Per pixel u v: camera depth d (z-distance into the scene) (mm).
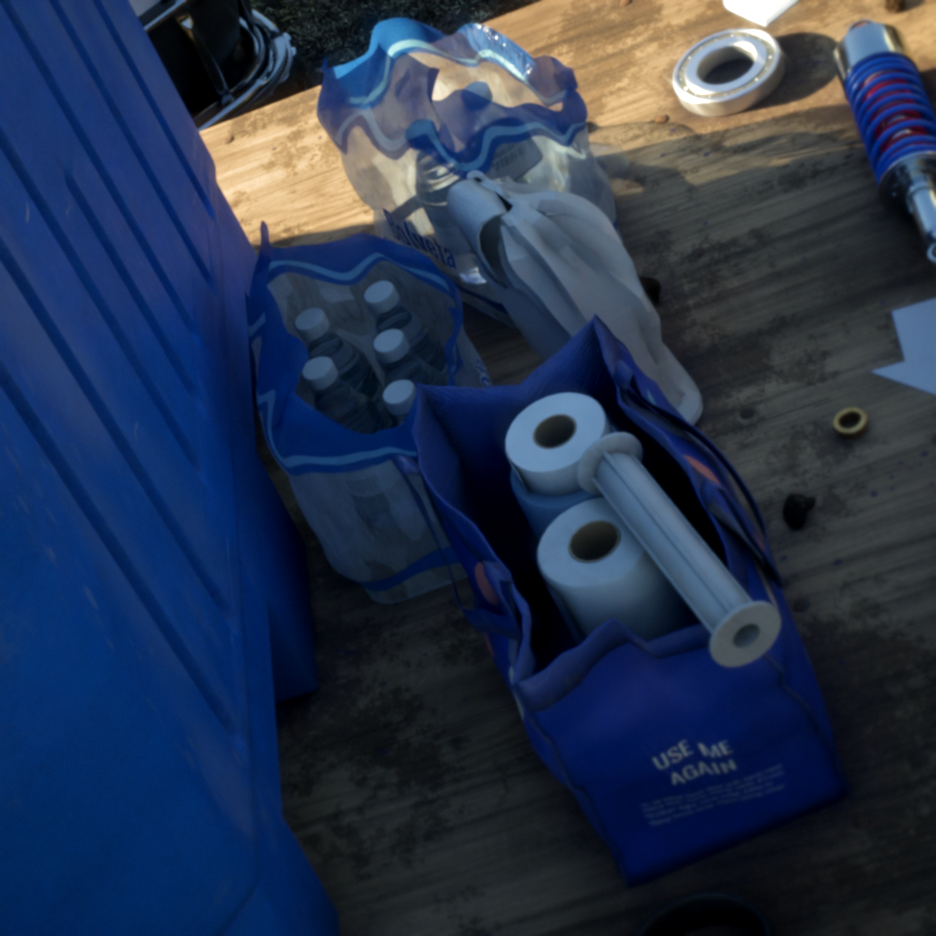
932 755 1986
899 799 1968
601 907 2004
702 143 2643
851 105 2521
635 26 2840
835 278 2418
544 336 2290
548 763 1888
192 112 3968
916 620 2087
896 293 2371
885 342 2330
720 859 1993
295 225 2820
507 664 1951
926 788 1966
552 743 1856
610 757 1882
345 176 2850
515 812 2105
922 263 2386
